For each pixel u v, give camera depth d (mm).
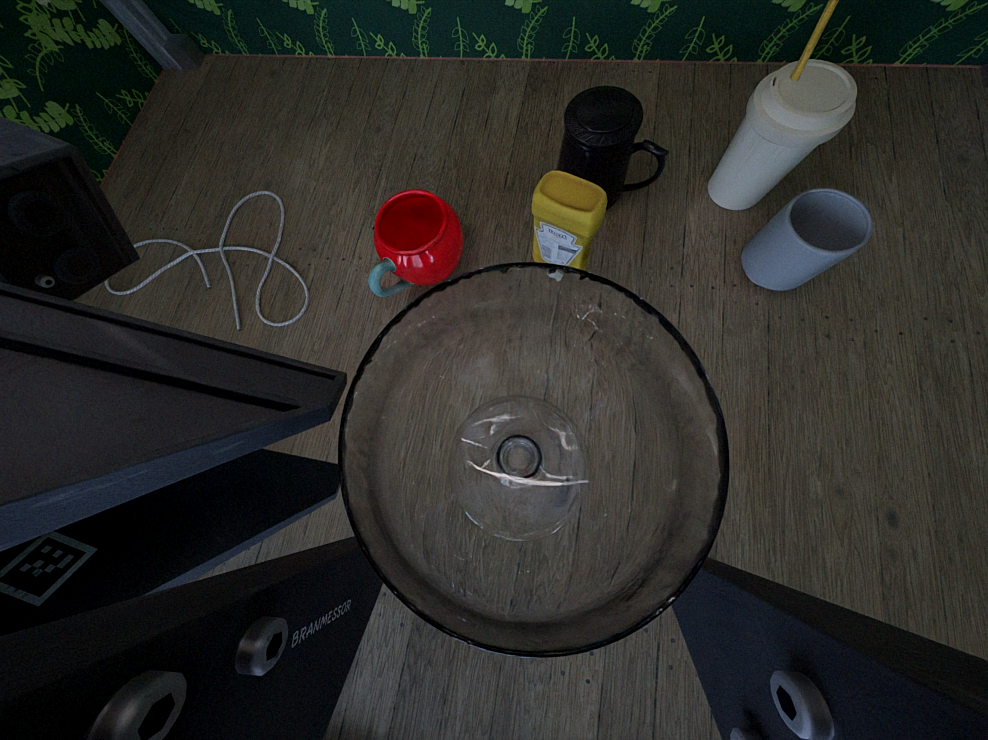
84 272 109
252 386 66
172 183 564
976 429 350
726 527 352
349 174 527
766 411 376
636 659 332
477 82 547
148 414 57
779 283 379
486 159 506
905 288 393
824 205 354
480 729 331
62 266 103
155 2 567
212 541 93
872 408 365
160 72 636
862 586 327
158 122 606
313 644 56
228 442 56
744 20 453
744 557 344
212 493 99
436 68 565
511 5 483
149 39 590
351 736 341
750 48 480
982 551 324
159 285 513
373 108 557
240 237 519
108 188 578
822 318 395
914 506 339
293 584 51
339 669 64
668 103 496
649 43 496
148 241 532
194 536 93
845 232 350
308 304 476
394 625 362
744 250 402
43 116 506
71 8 517
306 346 459
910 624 316
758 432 371
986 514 331
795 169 447
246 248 507
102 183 581
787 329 396
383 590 372
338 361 448
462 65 560
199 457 54
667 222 447
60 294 106
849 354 381
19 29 473
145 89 618
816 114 316
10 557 79
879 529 337
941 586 320
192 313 493
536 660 341
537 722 328
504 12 493
